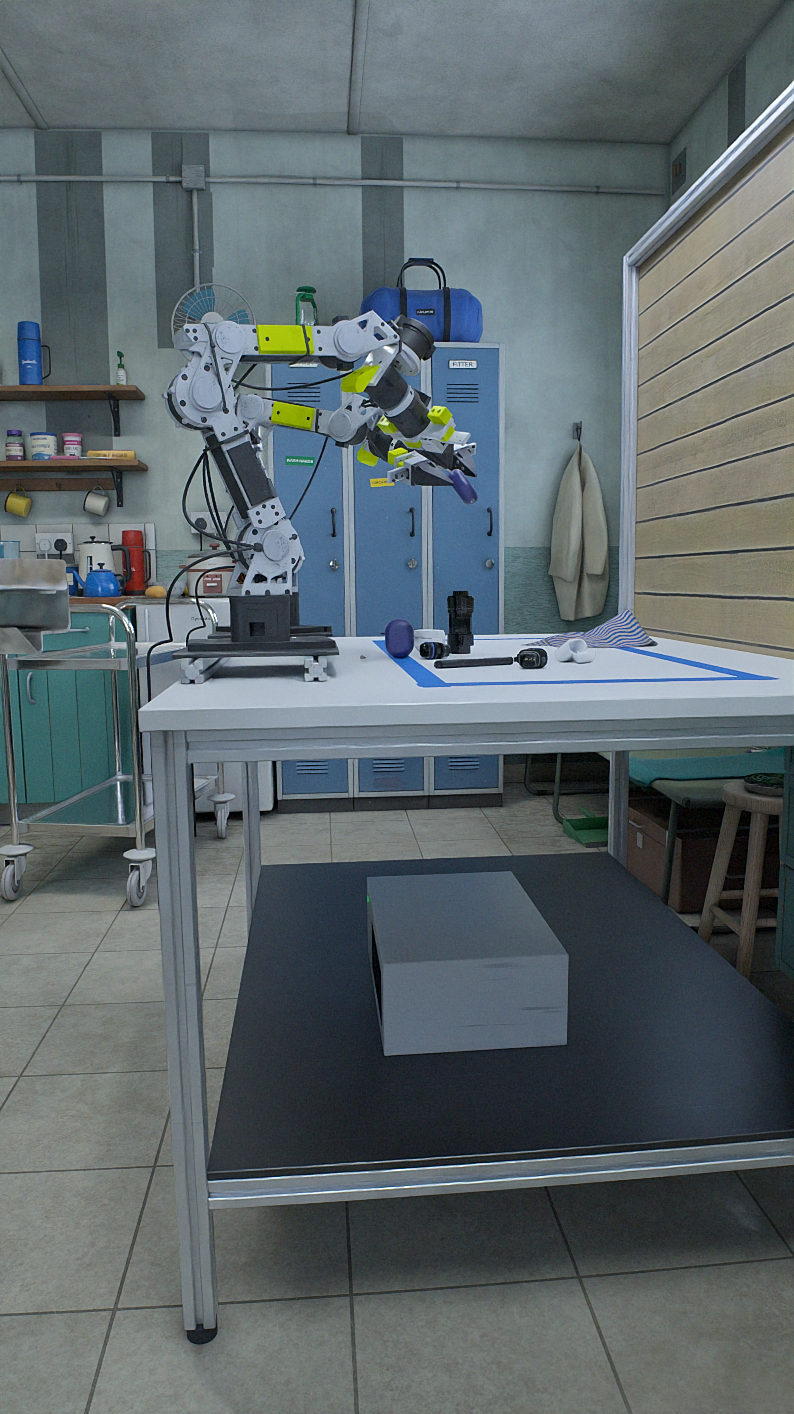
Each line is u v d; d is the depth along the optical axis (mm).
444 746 1033
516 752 1041
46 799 3496
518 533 4069
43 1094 1661
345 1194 1093
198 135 3741
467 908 1540
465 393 3530
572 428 4029
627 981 1579
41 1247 1268
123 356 3763
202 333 1266
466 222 3878
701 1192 1374
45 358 3804
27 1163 1458
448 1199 1369
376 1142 1130
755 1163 1140
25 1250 1261
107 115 3596
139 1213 1341
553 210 3901
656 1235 1283
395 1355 1084
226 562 3589
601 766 4234
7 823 3563
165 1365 1070
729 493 1712
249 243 3814
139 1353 1087
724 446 1726
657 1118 1172
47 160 3703
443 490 3571
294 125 3715
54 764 3482
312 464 3515
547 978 1347
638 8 2936
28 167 3700
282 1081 1273
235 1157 1101
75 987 2111
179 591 3589
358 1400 1022
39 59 3181
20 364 3690
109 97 3458
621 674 1292
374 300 3542
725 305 1701
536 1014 1353
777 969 2165
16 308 3768
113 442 3872
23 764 3477
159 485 3911
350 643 1990
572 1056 1331
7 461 3654
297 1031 1416
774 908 2567
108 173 3730
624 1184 1397
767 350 1549
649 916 1883
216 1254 1257
